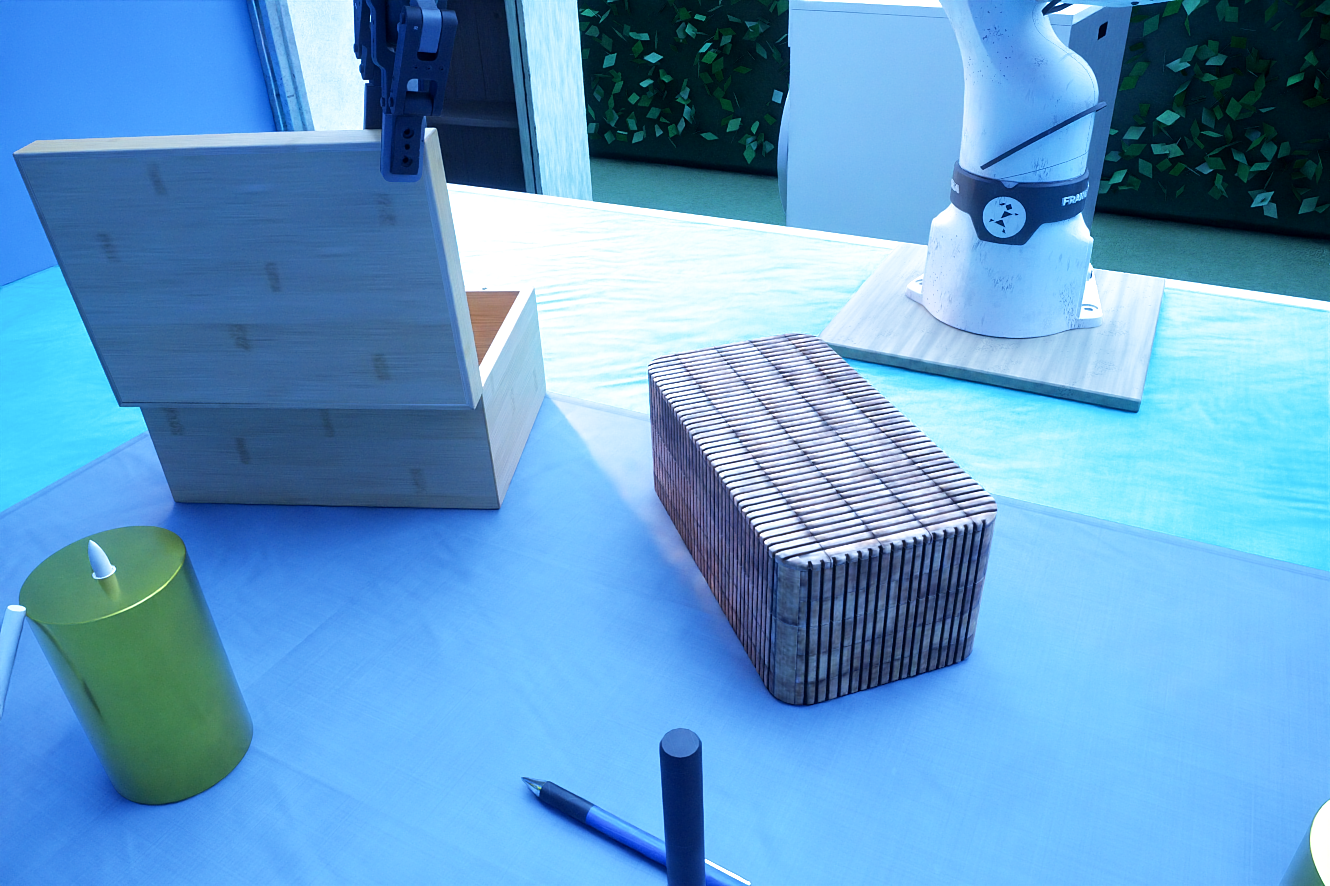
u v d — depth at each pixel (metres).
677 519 0.668
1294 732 0.504
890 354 0.871
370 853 0.465
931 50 2.019
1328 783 0.475
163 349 0.632
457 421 0.669
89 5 1.162
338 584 0.641
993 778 0.489
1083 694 0.534
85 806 0.493
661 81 3.864
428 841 0.470
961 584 0.523
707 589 0.623
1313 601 0.589
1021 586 0.613
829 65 2.158
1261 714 0.515
